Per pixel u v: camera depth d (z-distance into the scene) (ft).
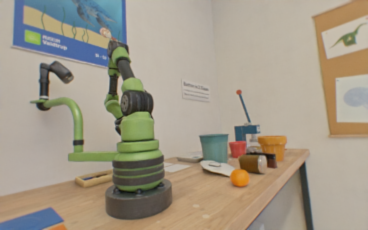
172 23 4.444
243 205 1.371
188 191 1.746
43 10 2.402
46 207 1.549
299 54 4.254
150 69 3.740
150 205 1.282
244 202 1.424
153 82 3.762
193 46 5.023
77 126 1.647
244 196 1.544
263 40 4.855
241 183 1.752
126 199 1.257
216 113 5.566
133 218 1.242
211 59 5.703
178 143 4.130
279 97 4.533
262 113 4.817
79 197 1.751
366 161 3.426
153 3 4.021
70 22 2.640
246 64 5.174
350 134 3.566
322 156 3.895
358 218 3.480
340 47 3.709
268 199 1.680
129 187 1.336
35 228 1.184
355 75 3.541
